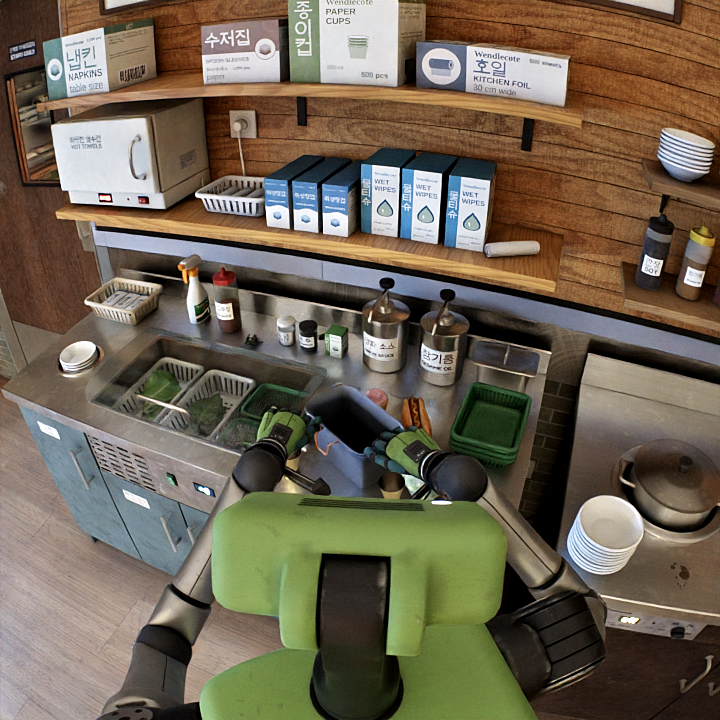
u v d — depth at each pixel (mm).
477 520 327
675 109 1032
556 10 1006
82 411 1436
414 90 1005
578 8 983
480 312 1590
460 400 1481
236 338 1711
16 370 2819
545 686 493
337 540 319
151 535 1713
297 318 1777
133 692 505
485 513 354
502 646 497
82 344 1655
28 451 2456
